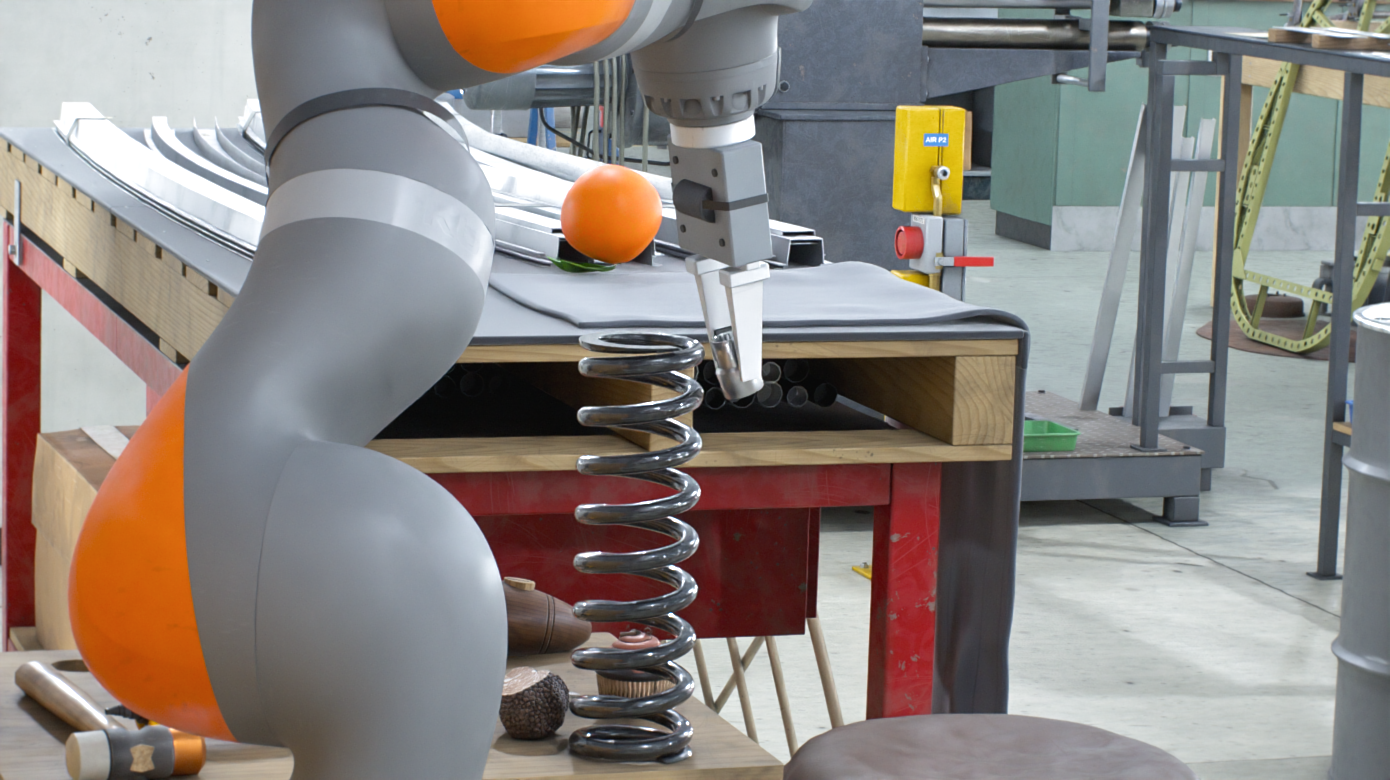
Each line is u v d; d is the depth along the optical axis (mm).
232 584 1992
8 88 7009
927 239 7173
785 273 3731
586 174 3706
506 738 2773
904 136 7180
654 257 3871
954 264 7182
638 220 3679
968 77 8148
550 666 3017
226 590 1993
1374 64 7192
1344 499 8350
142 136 5213
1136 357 8272
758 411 3700
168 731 2611
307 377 2083
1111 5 8245
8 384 5234
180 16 7089
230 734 2044
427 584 2003
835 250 7935
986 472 3563
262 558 1992
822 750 2996
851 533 7763
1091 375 8452
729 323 2743
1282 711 6265
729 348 2717
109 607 2022
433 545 2012
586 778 2675
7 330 5224
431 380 2161
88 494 4740
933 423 3476
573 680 2970
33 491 5153
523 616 3036
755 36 2622
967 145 15057
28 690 2821
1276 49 7593
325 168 2138
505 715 2759
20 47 7005
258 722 2023
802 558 3800
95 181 4552
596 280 3670
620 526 3736
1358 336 5688
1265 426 9379
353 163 2134
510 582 3051
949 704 3627
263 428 2056
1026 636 6805
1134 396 8285
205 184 4158
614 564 2683
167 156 4857
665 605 2691
